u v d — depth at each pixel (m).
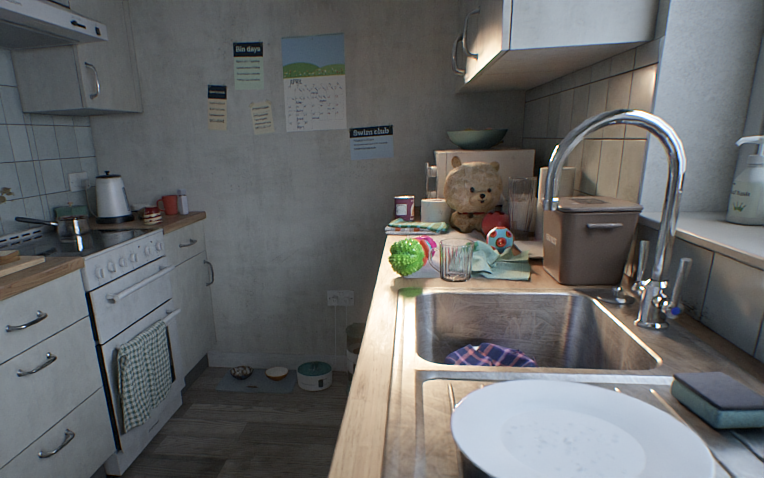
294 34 2.383
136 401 1.924
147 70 2.551
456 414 0.603
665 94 1.070
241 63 2.464
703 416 0.598
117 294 1.828
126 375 1.887
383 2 2.277
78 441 1.731
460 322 1.140
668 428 0.559
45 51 2.110
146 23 2.478
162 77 2.549
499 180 1.741
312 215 2.648
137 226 2.308
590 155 1.450
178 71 2.527
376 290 1.174
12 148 2.158
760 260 0.724
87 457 1.781
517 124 2.345
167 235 2.355
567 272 1.133
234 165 2.632
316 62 2.402
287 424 2.374
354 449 0.578
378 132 2.460
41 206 2.337
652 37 1.083
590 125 0.796
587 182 1.474
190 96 2.557
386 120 2.437
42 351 1.555
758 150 0.931
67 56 2.101
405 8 2.270
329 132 2.499
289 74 2.440
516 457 0.540
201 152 2.639
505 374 0.737
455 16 2.247
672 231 0.825
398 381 0.725
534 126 2.119
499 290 1.124
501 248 1.450
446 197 1.794
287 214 2.668
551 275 1.214
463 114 2.371
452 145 2.423
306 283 2.773
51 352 1.594
